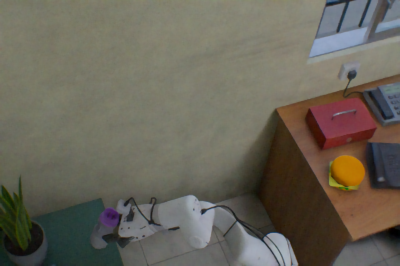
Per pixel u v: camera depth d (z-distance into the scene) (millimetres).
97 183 2457
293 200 2640
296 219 2665
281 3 1984
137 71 1983
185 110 2274
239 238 1567
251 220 3000
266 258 1551
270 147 2788
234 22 1971
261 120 2555
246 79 2264
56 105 1963
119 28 1791
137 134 2281
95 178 2420
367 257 2902
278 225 2916
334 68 2443
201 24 1917
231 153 2689
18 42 1681
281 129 2560
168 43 1930
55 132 2077
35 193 2339
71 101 1976
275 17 2031
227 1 1876
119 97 2057
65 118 2036
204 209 1522
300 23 2111
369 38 2439
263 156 2835
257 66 2223
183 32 1915
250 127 2567
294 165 2526
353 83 2603
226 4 1886
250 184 3031
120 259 1998
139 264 2812
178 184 2734
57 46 1752
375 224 2174
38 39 1701
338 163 2239
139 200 2715
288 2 1993
